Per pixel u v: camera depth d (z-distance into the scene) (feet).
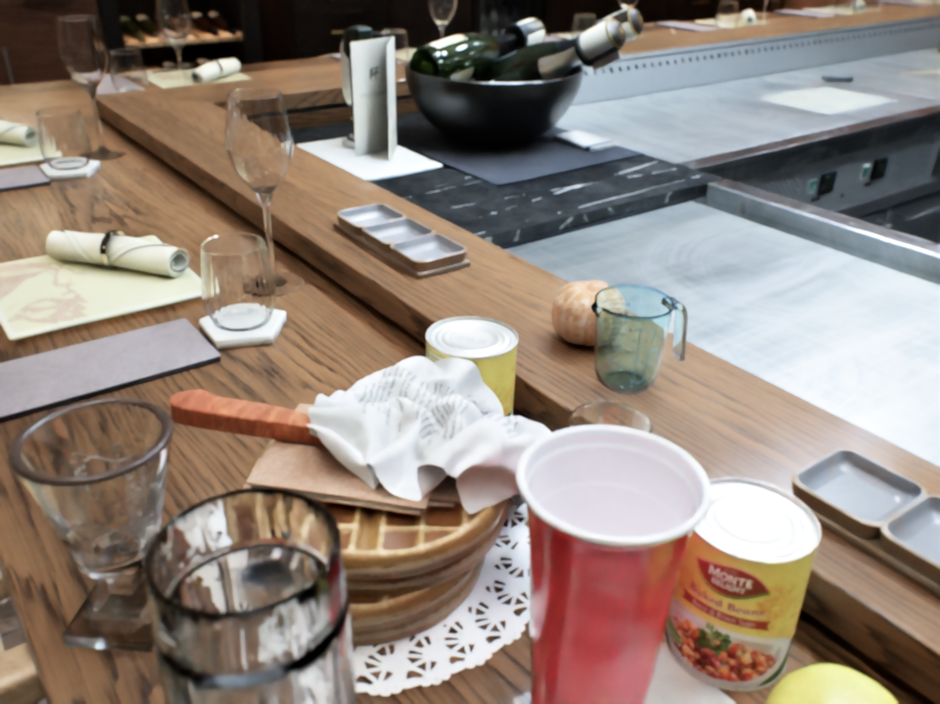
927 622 1.674
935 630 1.656
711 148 6.027
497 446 1.727
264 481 1.791
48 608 1.865
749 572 1.562
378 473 1.744
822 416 2.326
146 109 5.358
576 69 5.671
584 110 7.023
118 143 5.200
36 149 4.896
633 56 7.598
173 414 1.917
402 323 2.984
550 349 2.640
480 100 5.116
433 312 2.859
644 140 6.197
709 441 2.210
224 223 4.006
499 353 2.222
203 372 2.775
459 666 1.735
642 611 1.412
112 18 13.680
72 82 6.741
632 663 1.479
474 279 3.108
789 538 1.611
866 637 1.729
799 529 1.635
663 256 4.217
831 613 1.785
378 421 1.843
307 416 1.913
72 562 1.991
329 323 3.103
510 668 1.739
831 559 1.825
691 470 1.474
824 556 1.833
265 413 1.907
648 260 4.168
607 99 7.378
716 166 5.407
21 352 2.873
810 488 1.997
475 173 5.089
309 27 15.630
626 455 1.575
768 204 4.727
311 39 15.740
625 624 1.418
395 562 1.662
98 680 1.699
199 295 3.218
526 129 5.339
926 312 3.692
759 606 1.594
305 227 3.555
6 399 2.573
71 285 3.258
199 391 1.962
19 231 3.863
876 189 6.801
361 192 3.979
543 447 1.528
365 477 1.785
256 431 1.898
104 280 3.305
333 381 2.738
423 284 3.061
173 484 2.254
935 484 2.066
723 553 1.571
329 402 1.882
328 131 5.950
